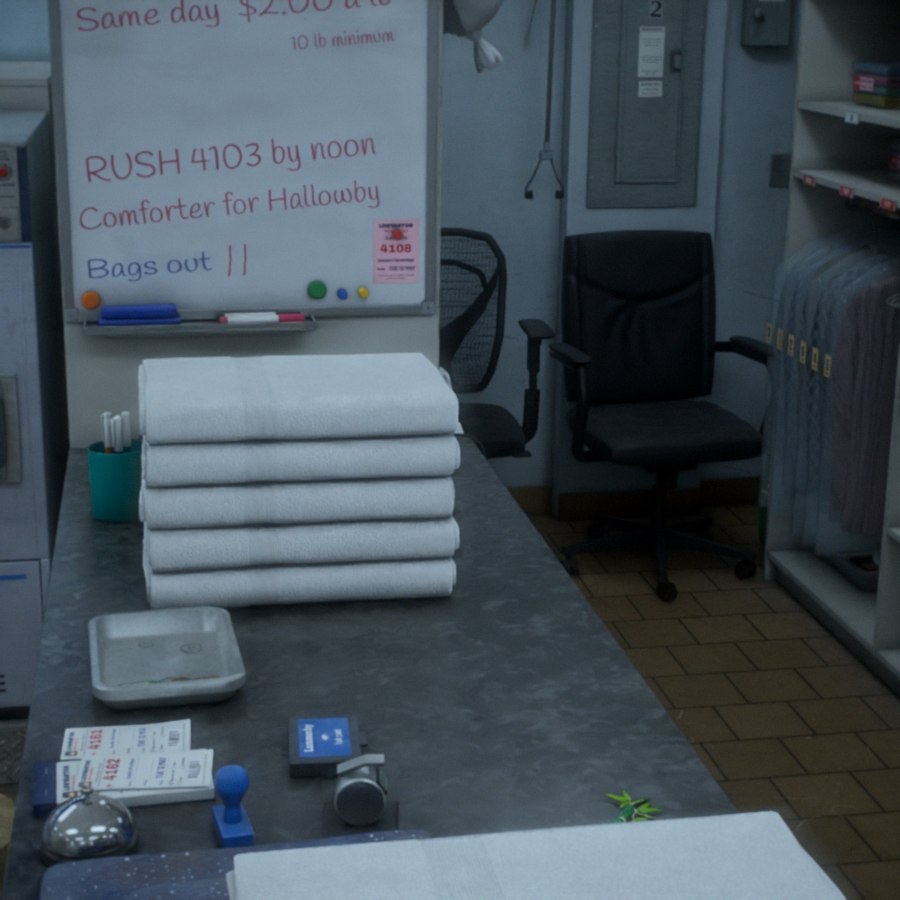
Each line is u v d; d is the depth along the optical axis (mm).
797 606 4995
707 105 5456
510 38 5380
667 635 4759
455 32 3218
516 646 1906
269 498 1966
